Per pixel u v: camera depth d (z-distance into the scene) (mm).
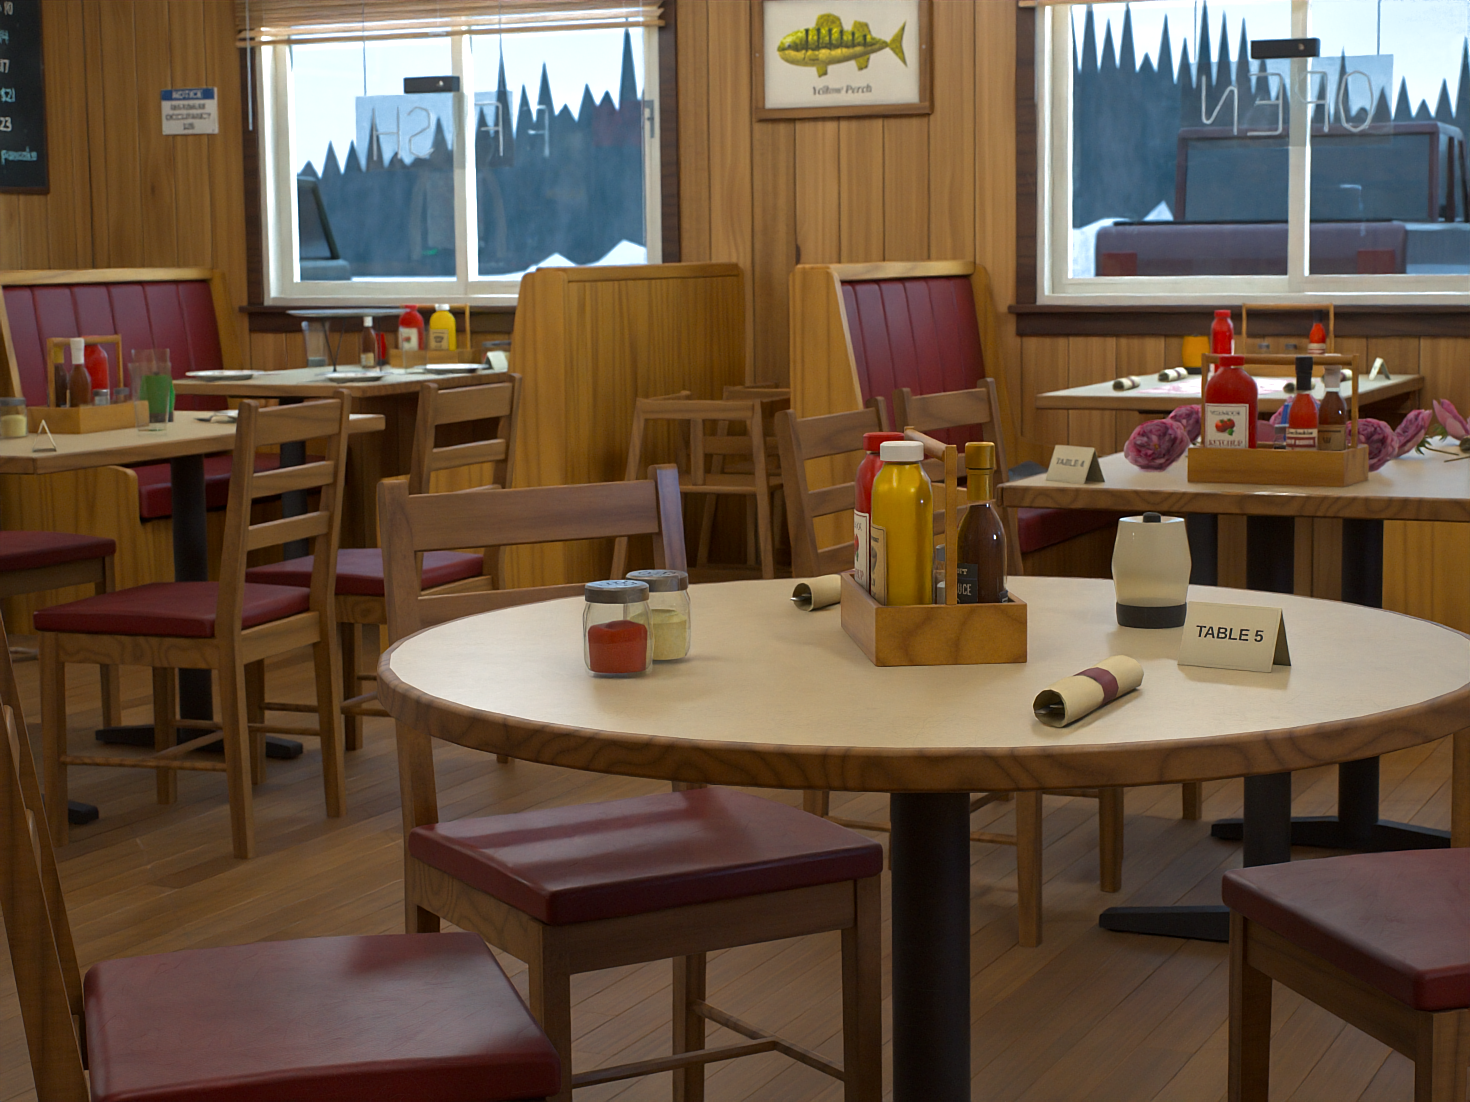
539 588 3226
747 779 2006
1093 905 4497
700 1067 3369
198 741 5158
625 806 3173
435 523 3160
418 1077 2186
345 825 5189
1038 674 2313
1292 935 2673
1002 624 2369
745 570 7331
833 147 7786
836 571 4459
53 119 8766
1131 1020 3836
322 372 8004
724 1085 3562
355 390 7242
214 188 8737
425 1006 2346
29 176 8638
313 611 5213
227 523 4841
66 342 5503
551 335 6946
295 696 6683
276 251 8710
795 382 6663
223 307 8731
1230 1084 2866
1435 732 2149
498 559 5736
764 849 2947
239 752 4889
